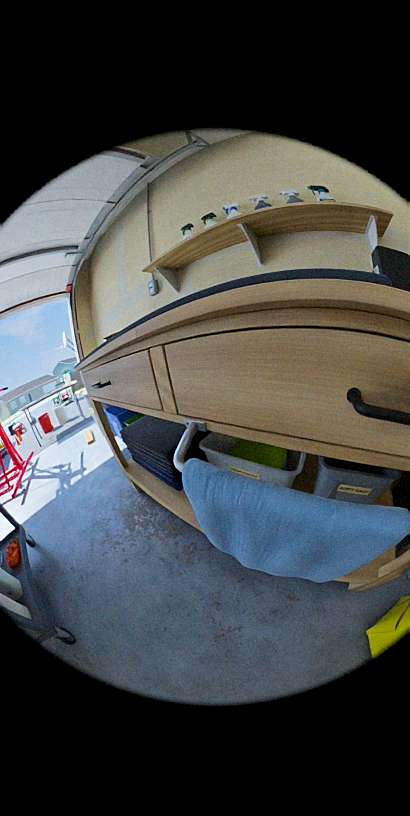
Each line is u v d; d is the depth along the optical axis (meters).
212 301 0.128
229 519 0.200
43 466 1.209
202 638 0.206
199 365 0.208
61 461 1.300
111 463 1.244
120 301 1.212
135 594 0.365
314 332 0.118
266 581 0.416
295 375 0.147
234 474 0.187
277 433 0.193
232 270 0.638
